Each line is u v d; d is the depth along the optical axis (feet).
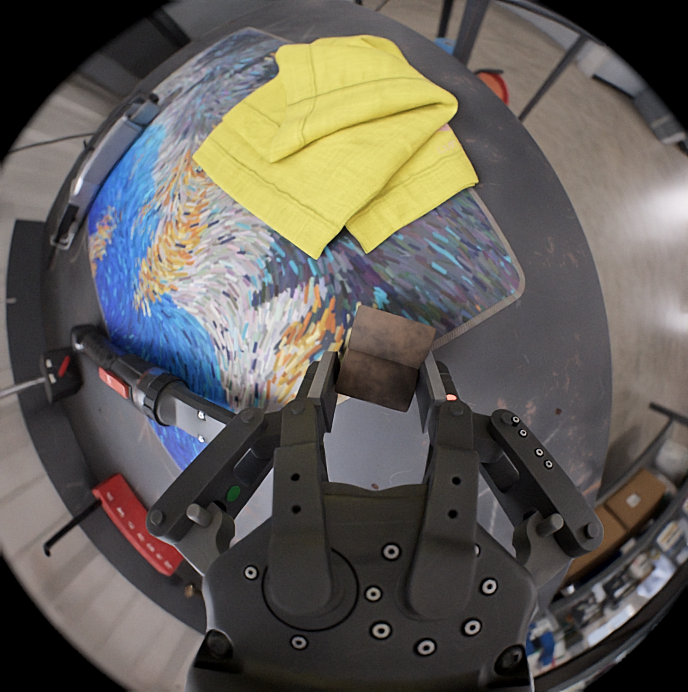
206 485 0.173
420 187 0.328
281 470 0.176
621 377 2.841
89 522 0.507
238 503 0.216
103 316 0.466
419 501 0.164
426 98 0.221
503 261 0.353
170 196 0.377
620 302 2.569
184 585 0.820
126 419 0.539
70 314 0.502
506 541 0.495
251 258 0.396
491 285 0.365
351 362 0.339
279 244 0.386
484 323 0.387
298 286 0.399
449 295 0.378
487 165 0.318
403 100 0.229
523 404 0.408
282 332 0.418
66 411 0.651
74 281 0.469
